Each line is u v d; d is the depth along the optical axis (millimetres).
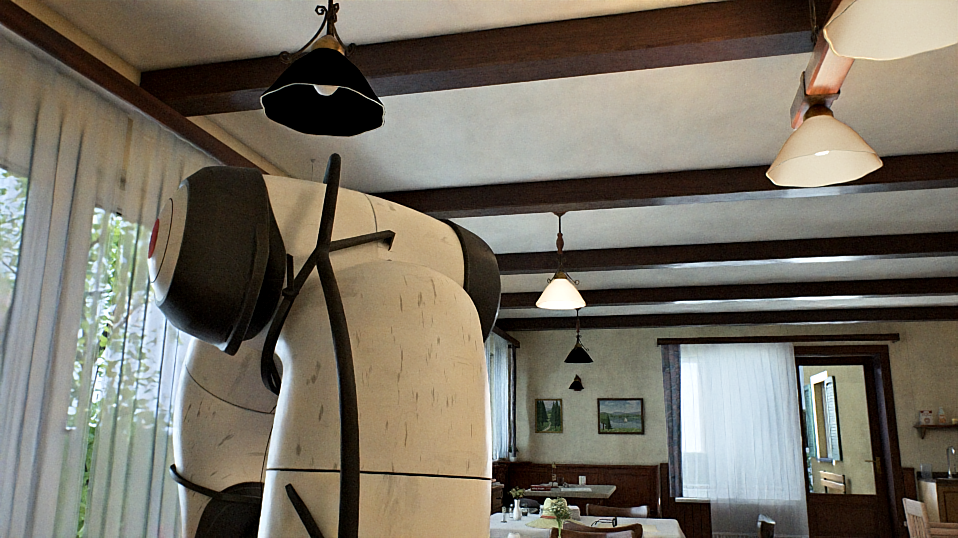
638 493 8715
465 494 328
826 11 2299
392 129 3431
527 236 5251
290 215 398
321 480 313
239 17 2518
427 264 440
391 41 2662
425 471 317
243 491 513
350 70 1748
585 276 6547
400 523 307
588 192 4023
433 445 322
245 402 512
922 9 1459
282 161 3849
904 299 7474
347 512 248
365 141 3575
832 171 2240
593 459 8989
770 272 6315
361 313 338
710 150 3644
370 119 1903
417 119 3319
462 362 346
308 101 1910
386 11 2474
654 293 6988
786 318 8169
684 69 2844
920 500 8011
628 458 8895
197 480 516
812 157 2250
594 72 2586
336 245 378
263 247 372
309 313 357
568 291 4339
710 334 8978
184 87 2830
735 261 5339
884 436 8429
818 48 1933
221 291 376
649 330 9161
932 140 3495
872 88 2983
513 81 2658
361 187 4242
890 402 8334
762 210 4597
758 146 3588
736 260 5321
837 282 6623
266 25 2566
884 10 1482
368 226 425
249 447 521
